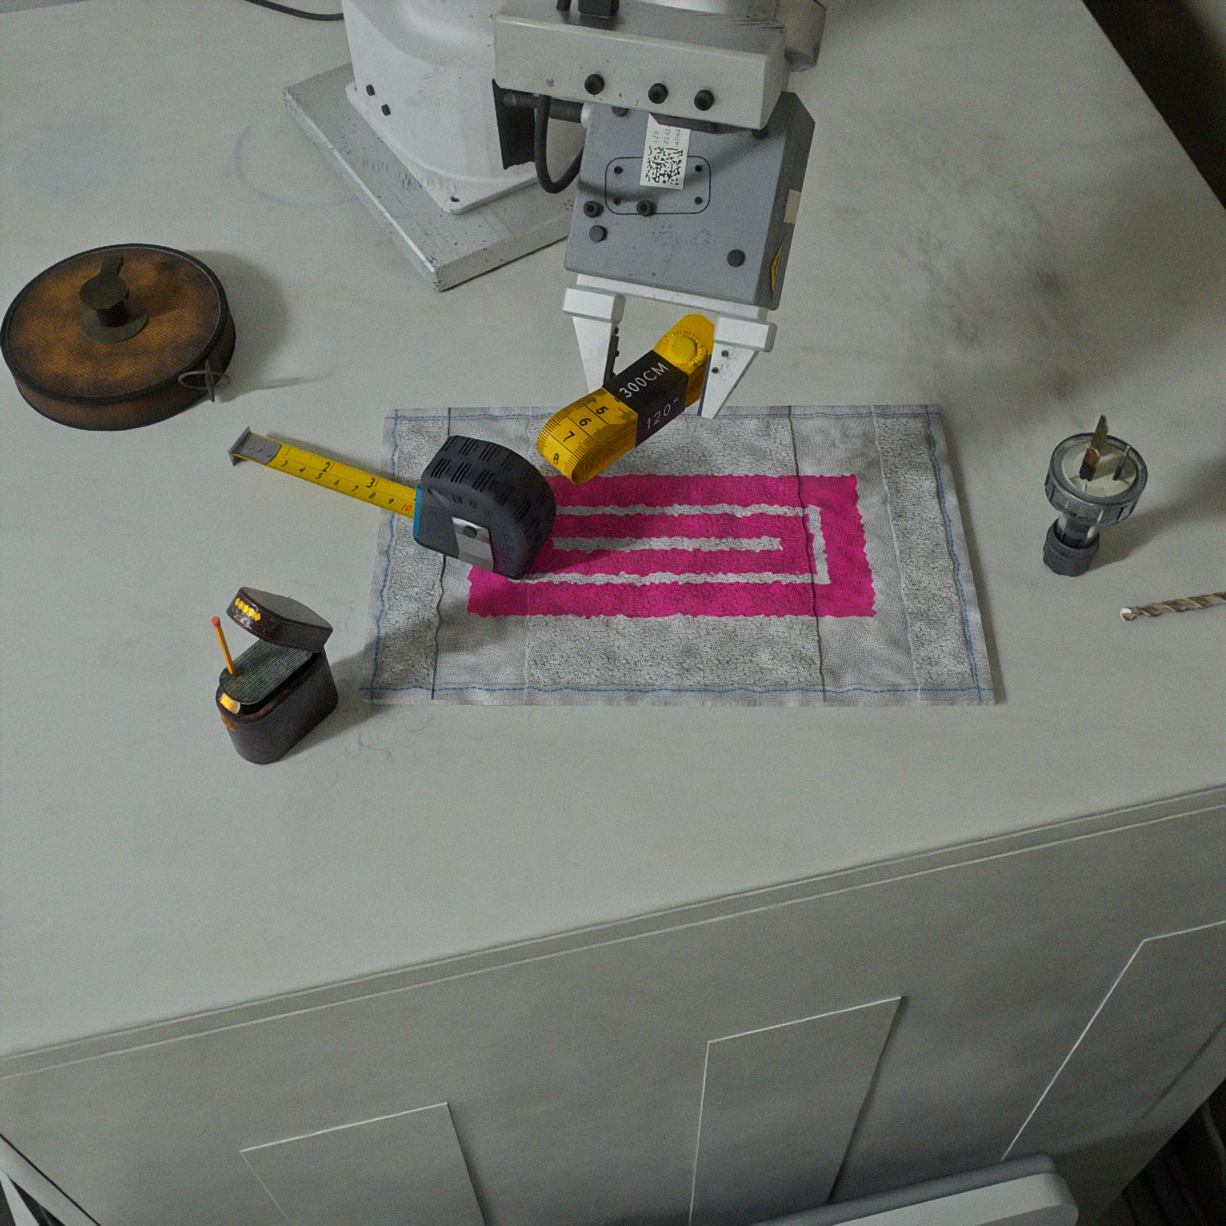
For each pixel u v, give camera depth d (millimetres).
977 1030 863
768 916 667
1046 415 783
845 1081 878
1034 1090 990
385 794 664
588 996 693
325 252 857
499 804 661
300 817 659
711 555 729
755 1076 834
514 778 668
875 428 773
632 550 732
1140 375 798
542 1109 802
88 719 687
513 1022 697
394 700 687
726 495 750
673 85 493
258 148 908
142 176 895
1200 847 718
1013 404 788
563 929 631
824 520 741
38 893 640
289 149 907
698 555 729
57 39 970
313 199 882
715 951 685
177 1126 705
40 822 659
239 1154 753
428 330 822
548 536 724
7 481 766
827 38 962
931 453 764
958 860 666
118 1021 609
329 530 746
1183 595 719
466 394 796
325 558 737
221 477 766
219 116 925
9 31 975
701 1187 989
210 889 640
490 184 854
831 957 723
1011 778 665
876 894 675
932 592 716
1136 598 718
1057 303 828
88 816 660
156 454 775
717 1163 953
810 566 725
